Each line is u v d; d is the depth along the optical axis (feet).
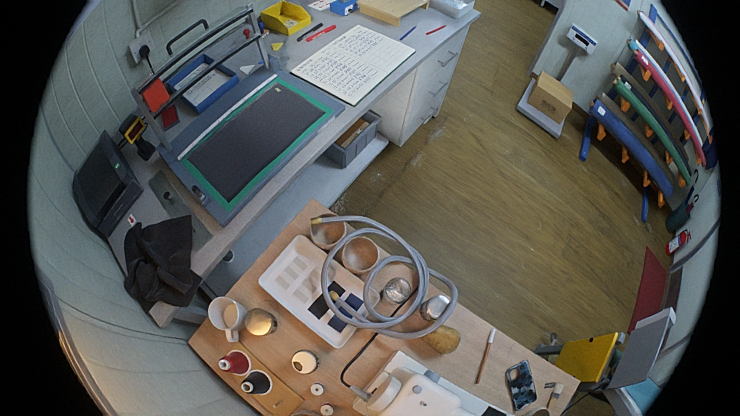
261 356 2.127
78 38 0.975
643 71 3.727
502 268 5.175
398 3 3.565
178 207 2.265
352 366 2.171
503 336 2.344
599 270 5.257
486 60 7.819
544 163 6.342
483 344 2.308
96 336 0.848
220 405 1.599
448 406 1.319
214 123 2.533
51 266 0.652
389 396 1.350
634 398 1.423
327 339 2.203
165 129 2.586
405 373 1.601
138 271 1.849
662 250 5.608
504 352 2.277
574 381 2.104
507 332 4.649
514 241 5.428
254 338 2.187
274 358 2.134
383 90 3.014
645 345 1.712
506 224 5.572
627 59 4.843
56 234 0.948
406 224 5.414
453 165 6.052
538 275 5.151
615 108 5.667
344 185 5.028
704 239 3.120
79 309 0.825
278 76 2.878
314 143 2.657
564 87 6.451
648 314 4.706
